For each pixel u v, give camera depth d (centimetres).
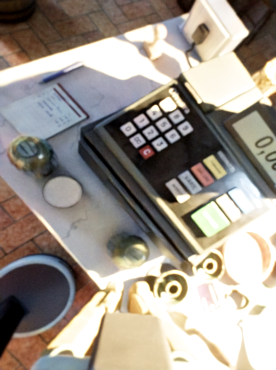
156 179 34.0
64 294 102.2
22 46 133.9
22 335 94.6
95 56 48.5
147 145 33.1
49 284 100.8
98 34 152.5
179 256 37.5
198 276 43.6
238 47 185.2
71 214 41.6
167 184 33.7
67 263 114.8
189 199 34.6
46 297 99.6
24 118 40.6
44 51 137.9
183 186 34.3
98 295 17.7
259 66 203.0
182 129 33.1
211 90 33.8
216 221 34.5
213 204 34.3
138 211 36.3
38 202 40.0
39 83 42.9
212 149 34.1
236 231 35.4
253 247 53.5
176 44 56.7
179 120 33.0
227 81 35.2
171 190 33.8
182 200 34.0
